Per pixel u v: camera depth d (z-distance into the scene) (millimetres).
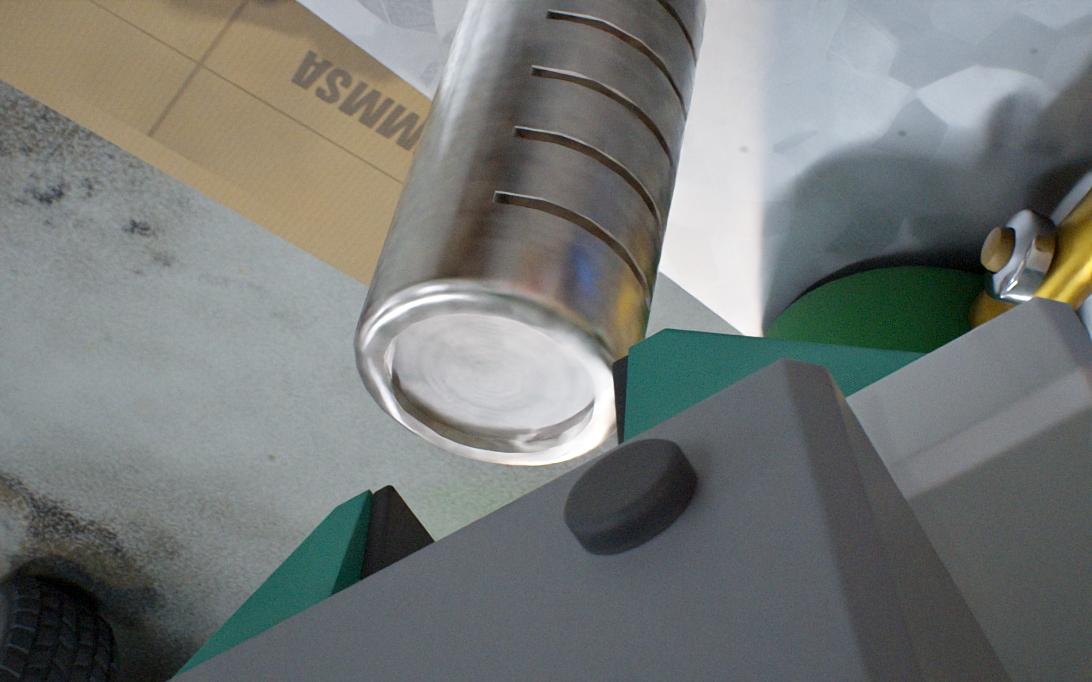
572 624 74
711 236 294
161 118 1596
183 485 2058
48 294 1833
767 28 259
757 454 77
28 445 2061
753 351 128
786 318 297
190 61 1536
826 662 62
